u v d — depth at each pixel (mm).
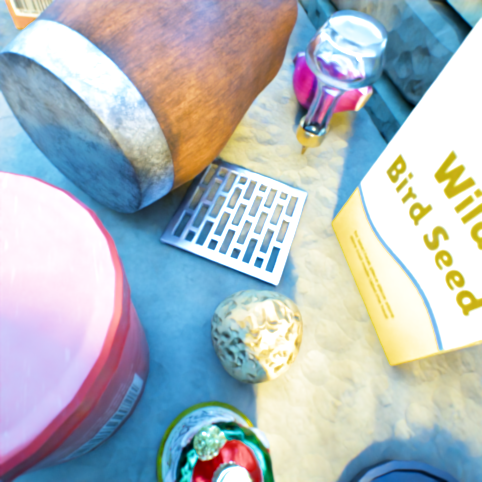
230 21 201
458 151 159
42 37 159
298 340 185
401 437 212
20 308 100
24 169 270
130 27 166
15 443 83
